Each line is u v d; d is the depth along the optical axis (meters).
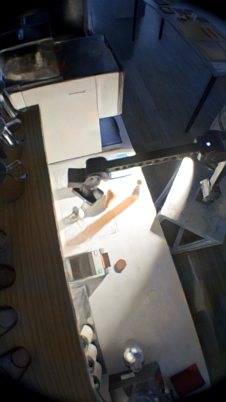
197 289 1.721
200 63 2.924
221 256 1.833
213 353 1.513
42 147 0.539
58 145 0.981
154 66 2.830
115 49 2.978
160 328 0.841
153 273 0.930
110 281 0.912
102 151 1.145
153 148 2.262
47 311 0.392
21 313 0.388
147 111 2.469
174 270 0.937
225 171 0.704
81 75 0.668
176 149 0.566
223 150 0.515
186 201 1.026
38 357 0.357
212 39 1.716
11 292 0.403
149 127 2.373
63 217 1.018
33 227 0.457
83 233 0.990
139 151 2.241
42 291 0.407
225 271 1.781
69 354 0.363
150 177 2.123
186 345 0.813
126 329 0.837
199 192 0.986
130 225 1.012
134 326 0.843
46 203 0.480
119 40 3.092
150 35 3.196
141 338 0.824
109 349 0.804
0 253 0.432
